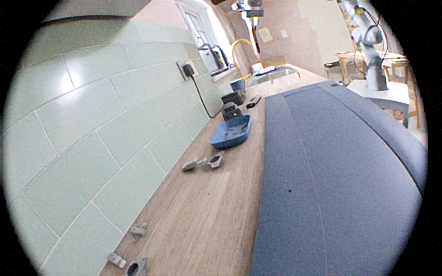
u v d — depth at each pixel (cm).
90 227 21.9
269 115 43.9
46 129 17.6
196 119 65.2
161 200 34.1
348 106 28.3
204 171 37.0
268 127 37.7
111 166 29.6
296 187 19.2
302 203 16.7
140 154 37.4
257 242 15.3
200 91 73.8
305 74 79.8
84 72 25.3
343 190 14.9
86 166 24.4
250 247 16.8
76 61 23.2
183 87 61.3
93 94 27.6
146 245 23.4
